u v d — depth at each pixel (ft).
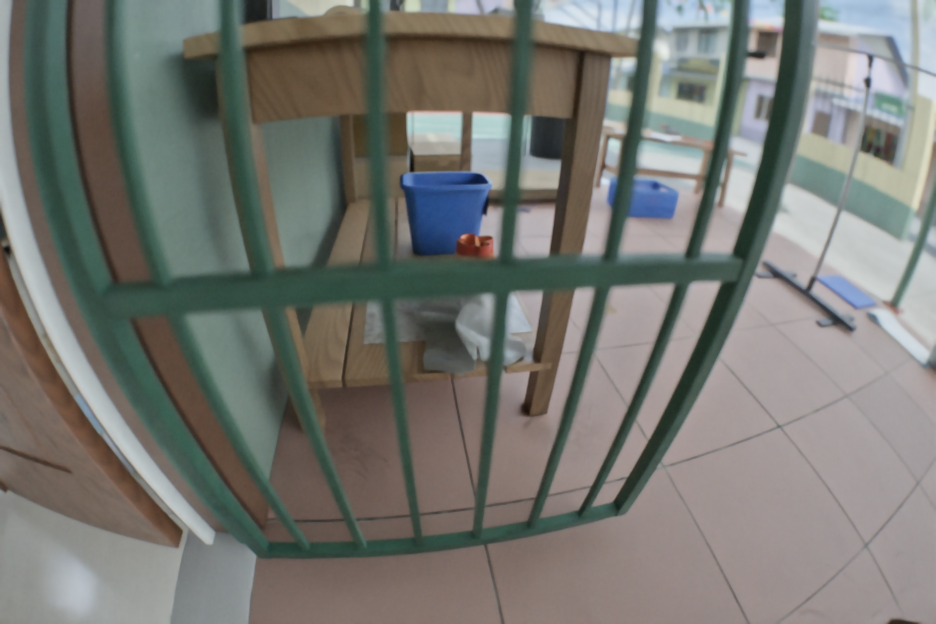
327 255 4.647
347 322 2.716
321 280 0.856
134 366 0.878
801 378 3.012
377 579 1.661
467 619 1.510
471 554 1.822
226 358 1.769
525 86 0.721
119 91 0.532
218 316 1.716
